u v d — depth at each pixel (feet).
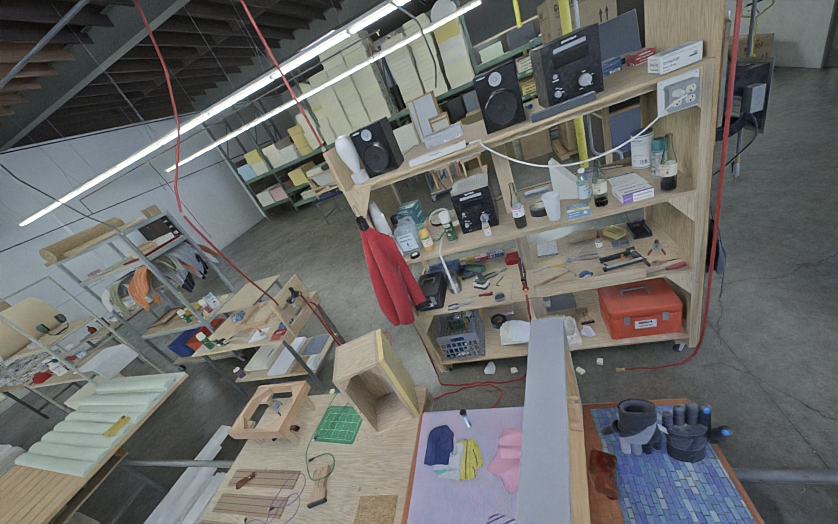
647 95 5.977
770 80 4.449
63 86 19.023
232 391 12.463
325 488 4.979
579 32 4.366
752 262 8.160
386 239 6.459
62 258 11.404
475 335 7.762
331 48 27.942
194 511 8.036
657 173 5.592
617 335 6.974
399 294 6.727
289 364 11.020
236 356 13.714
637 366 7.103
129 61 22.428
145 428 12.690
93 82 21.811
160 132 34.240
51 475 7.979
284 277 21.057
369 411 5.491
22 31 14.600
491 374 8.432
